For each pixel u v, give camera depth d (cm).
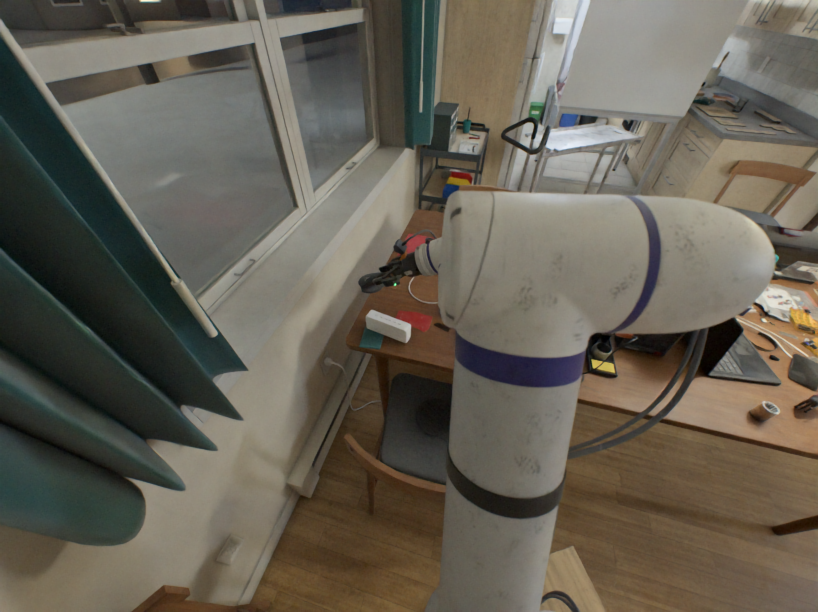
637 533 135.4
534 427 26.0
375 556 128.4
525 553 29.6
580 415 172.4
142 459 47.9
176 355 50.7
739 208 260.4
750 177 244.2
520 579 30.4
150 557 71.1
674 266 22.4
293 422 124.7
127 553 65.3
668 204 23.9
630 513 140.5
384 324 107.8
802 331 117.2
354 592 120.7
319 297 124.8
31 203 32.6
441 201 238.9
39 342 39.3
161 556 74.1
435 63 165.8
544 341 24.1
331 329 142.1
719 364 104.7
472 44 232.6
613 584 123.7
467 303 24.0
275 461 117.1
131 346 52.5
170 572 77.9
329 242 122.4
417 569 125.8
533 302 23.4
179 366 53.6
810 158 227.5
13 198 32.6
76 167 39.5
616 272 22.5
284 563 126.3
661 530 136.3
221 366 72.2
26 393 33.0
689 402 96.3
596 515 139.8
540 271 22.6
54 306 33.2
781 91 263.2
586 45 258.9
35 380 38.9
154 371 58.3
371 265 177.5
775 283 136.6
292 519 136.7
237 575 107.6
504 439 26.7
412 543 131.6
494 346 25.4
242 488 100.2
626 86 269.5
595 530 135.9
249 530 109.3
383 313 120.0
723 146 235.5
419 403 126.3
